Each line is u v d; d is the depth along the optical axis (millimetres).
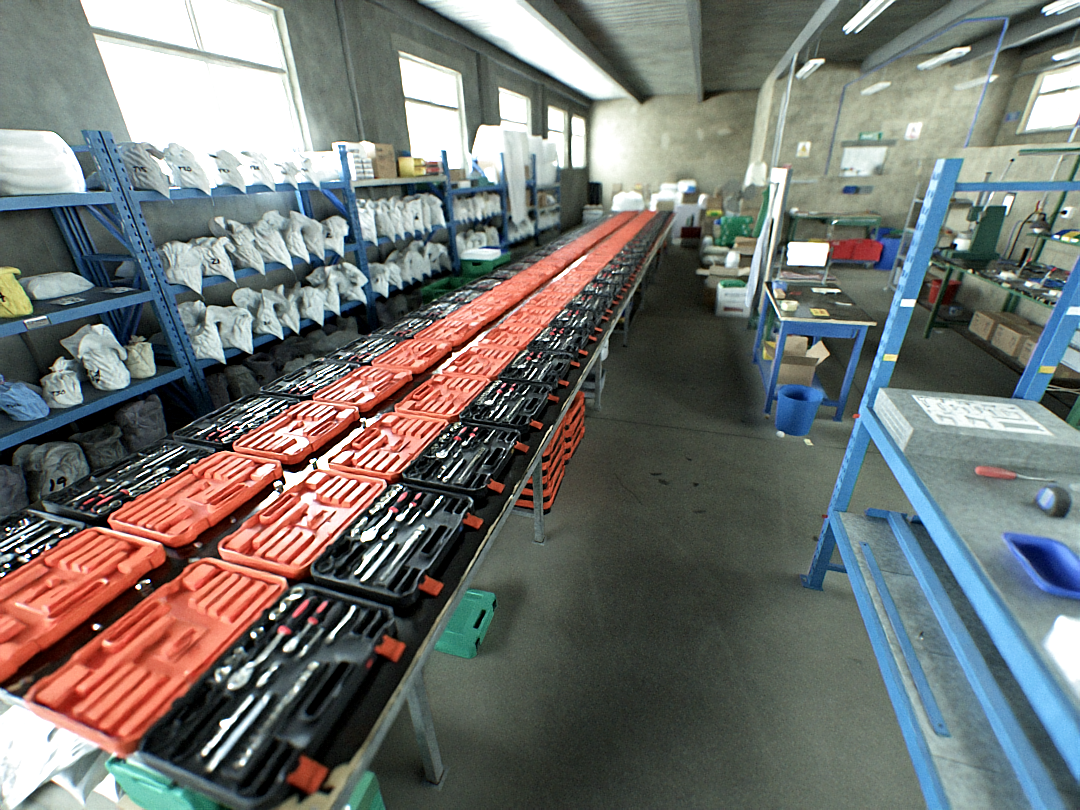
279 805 866
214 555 1447
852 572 1719
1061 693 814
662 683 1808
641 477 3002
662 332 5582
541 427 2111
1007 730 1179
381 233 5076
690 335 5460
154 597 1260
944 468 1410
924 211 1498
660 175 15831
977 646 1425
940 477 1371
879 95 10554
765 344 3981
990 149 5588
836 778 1516
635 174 16045
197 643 1153
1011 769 1138
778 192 4330
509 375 2570
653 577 2273
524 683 1821
